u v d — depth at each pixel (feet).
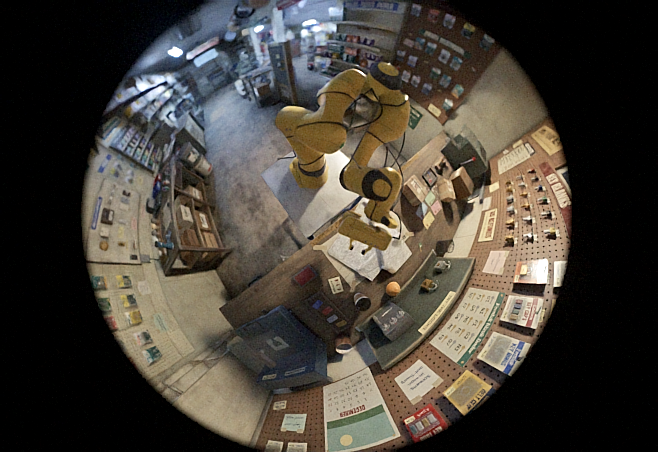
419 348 0.703
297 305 1.719
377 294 1.777
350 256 1.900
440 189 2.147
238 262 4.601
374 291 1.790
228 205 5.139
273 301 1.715
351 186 1.337
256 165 5.604
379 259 1.868
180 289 1.921
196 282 2.855
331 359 1.389
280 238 4.900
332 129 0.967
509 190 0.673
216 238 4.210
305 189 2.174
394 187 1.270
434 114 2.789
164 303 0.986
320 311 1.689
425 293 1.374
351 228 1.515
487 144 1.539
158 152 2.282
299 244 4.873
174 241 1.853
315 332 1.601
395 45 1.341
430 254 1.864
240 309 1.623
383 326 1.148
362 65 2.632
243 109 6.941
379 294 1.776
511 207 0.556
